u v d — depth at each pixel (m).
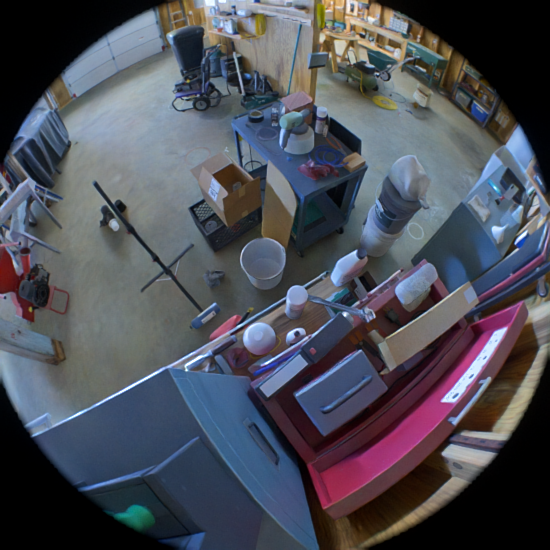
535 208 1.016
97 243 2.271
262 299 2.018
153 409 0.223
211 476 0.167
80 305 2.028
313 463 0.530
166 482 0.111
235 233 2.225
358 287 0.988
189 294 1.938
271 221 1.916
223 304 2.011
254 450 0.320
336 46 4.147
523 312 0.390
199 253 2.178
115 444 0.204
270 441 0.471
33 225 2.414
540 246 0.480
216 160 1.924
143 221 2.332
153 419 0.219
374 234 1.847
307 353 0.624
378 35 3.859
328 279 1.063
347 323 0.643
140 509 0.089
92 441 0.202
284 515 0.200
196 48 3.151
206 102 2.834
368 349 0.694
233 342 0.952
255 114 1.675
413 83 3.504
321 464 0.527
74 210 2.475
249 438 0.345
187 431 0.216
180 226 2.287
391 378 0.668
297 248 1.958
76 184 2.653
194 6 3.636
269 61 2.689
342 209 2.174
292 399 0.663
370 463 0.424
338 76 3.378
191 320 1.969
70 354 1.847
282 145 1.428
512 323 0.385
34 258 2.263
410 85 3.443
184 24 4.158
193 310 1.999
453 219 1.413
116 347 1.886
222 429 0.267
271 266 2.109
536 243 0.523
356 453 0.518
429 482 0.323
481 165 2.636
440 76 3.211
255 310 1.988
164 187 2.479
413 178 1.277
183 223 2.297
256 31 2.357
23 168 1.971
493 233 1.171
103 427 0.211
